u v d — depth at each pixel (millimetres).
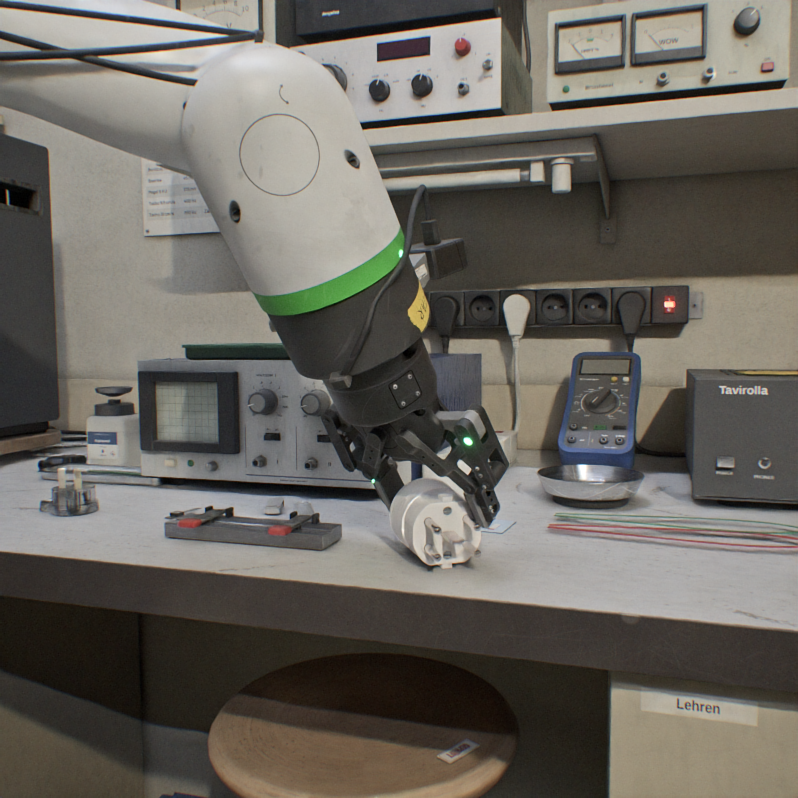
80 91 495
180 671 1425
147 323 1391
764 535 641
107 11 491
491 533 675
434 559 543
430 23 894
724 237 1084
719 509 760
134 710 1424
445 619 514
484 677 1243
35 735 1195
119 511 772
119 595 596
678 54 793
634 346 1133
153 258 1377
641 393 1116
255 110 397
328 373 485
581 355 1074
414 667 960
